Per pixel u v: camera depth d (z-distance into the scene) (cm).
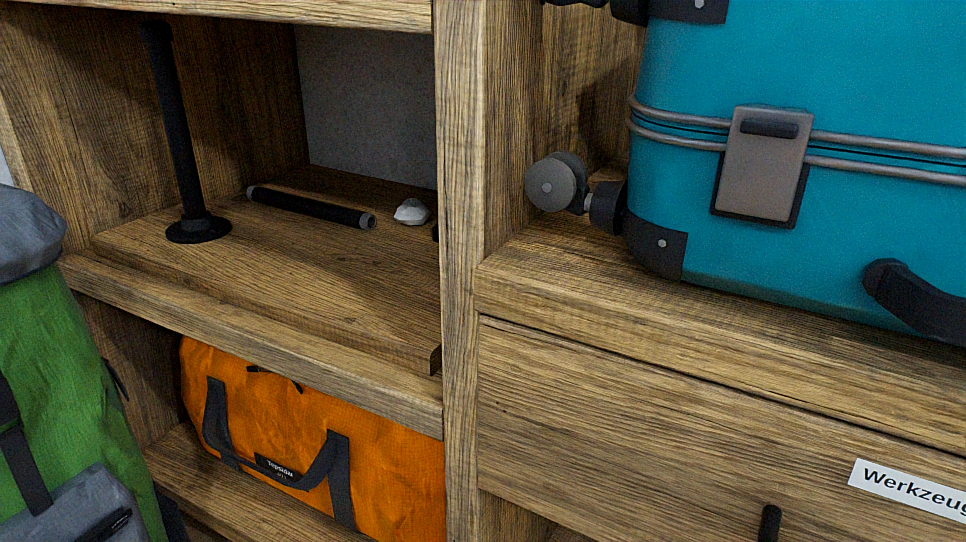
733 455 42.9
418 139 106.6
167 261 77.0
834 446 39.1
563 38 51.6
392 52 102.2
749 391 40.1
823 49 32.2
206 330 71.5
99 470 66.7
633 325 42.3
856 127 32.7
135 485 73.4
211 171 101.7
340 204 102.0
